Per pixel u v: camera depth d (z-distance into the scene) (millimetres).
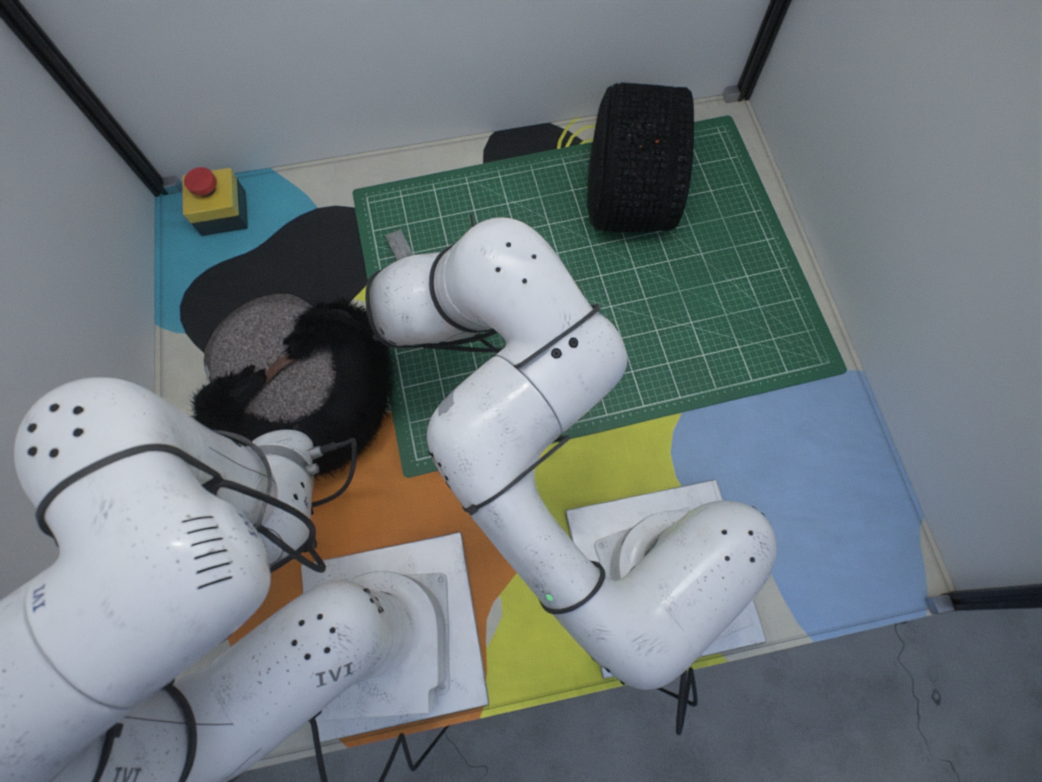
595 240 914
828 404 829
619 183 807
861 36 728
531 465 453
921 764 1351
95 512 292
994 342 624
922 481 770
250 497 440
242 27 747
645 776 1344
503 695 709
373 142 957
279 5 732
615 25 850
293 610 472
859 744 1365
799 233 921
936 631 1444
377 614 489
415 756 1357
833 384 839
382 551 752
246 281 893
